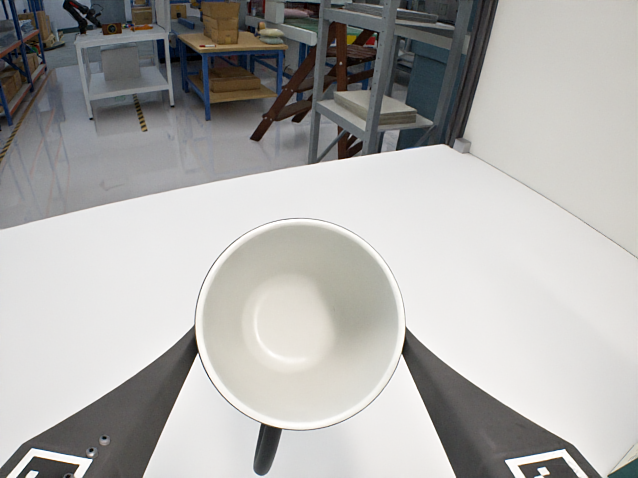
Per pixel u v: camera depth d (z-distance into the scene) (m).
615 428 0.292
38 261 0.414
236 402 0.134
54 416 0.265
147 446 0.093
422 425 0.299
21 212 1.802
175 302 0.388
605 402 0.316
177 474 0.247
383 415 0.305
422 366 0.128
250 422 0.290
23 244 0.436
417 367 0.133
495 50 0.682
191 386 0.311
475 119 0.779
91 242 0.454
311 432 0.288
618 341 0.384
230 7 3.024
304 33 3.136
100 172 2.220
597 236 0.578
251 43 3.004
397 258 0.483
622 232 0.552
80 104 3.360
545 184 0.670
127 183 2.129
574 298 0.444
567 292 0.453
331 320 0.228
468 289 0.445
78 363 0.311
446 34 1.464
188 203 0.548
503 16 0.639
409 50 2.112
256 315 0.223
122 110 3.218
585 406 0.313
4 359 0.298
